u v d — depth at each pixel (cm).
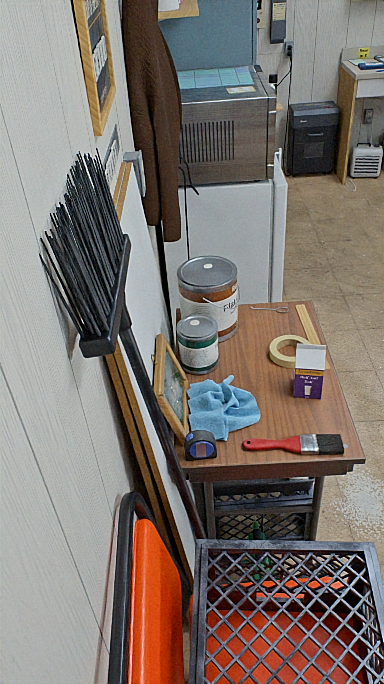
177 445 123.7
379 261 314.7
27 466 53.0
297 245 336.0
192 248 220.5
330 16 374.5
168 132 163.5
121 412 110.3
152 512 153.3
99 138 104.0
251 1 212.8
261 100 185.9
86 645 71.8
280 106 401.2
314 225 355.7
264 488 159.1
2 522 46.1
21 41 59.4
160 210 174.5
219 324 148.7
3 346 48.7
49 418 61.1
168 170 166.6
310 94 405.6
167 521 129.9
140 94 153.9
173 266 225.7
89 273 68.4
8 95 54.1
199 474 122.3
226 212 210.9
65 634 62.6
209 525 144.3
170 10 171.9
